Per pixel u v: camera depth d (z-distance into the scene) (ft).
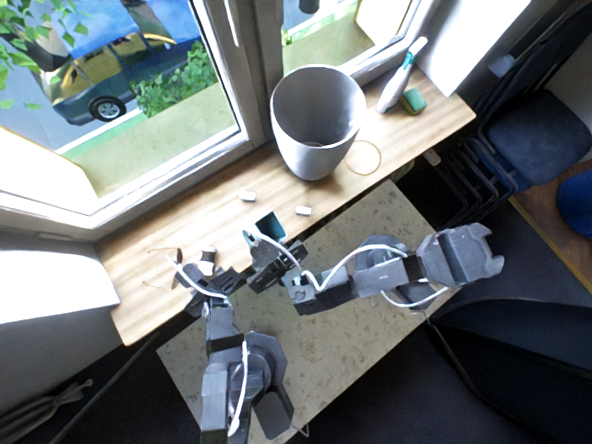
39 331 1.996
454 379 4.972
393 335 2.619
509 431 4.794
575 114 3.522
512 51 3.181
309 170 2.376
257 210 2.835
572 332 2.843
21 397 3.669
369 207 2.924
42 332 2.049
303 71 2.110
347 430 4.734
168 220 2.786
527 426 3.556
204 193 2.865
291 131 2.756
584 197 5.256
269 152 2.997
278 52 1.878
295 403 2.459
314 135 2.938
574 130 3.434
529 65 2.654
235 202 2.850
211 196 2.859
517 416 3.733
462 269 1.323
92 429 4.642
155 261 2.683
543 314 3.502
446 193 5.843
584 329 2.823
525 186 3.636
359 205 2.926
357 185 2.930
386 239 2.814
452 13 2.649
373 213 2.909
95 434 4.626
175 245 2.726
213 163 2.627
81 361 3.985
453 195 5.836
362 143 3.053
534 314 3.581
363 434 4.726
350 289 1.365
